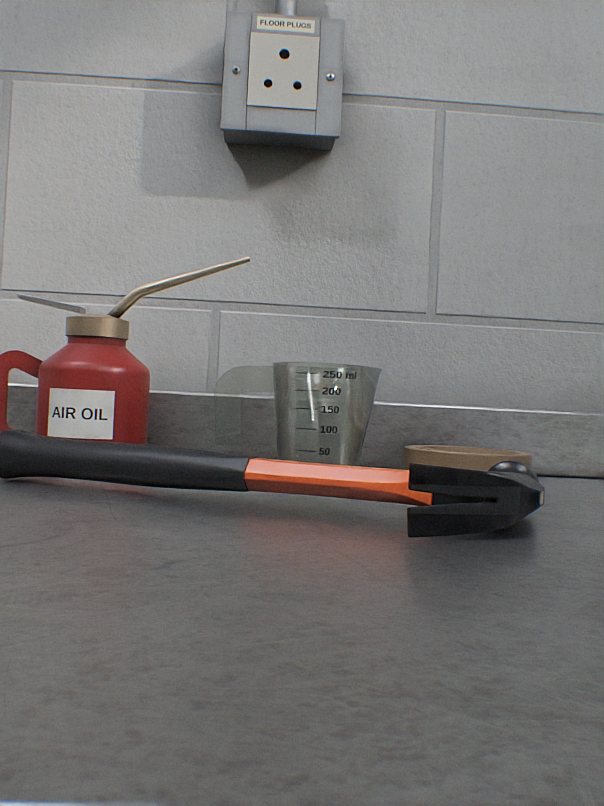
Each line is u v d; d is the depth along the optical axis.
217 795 0.110
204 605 0.211
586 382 0.717
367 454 0.670
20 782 0.110
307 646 0.180
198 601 0.214
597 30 0.715
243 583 0.238
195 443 0.661
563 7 0.713
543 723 0.141
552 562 0.294
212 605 0.211
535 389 0.714
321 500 0.444
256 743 0.127
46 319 0.687
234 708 0.141
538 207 0.713
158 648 0.173
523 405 0.713
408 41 0.705
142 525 0.332
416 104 0.706
